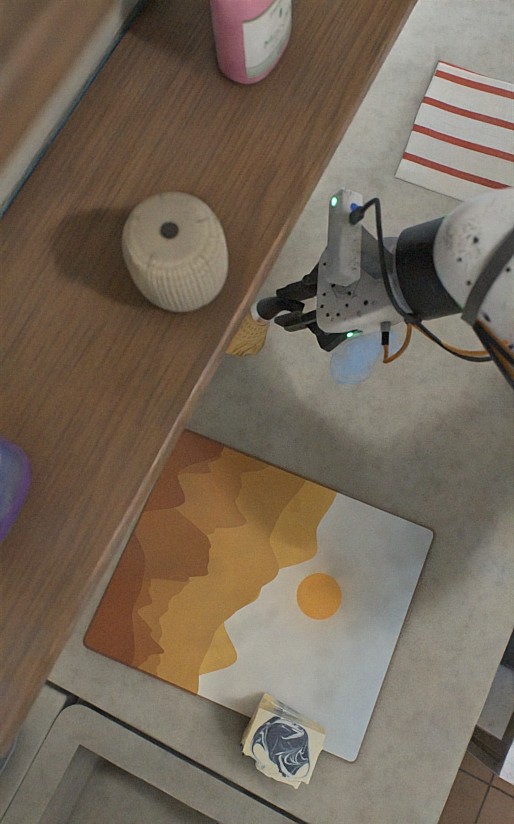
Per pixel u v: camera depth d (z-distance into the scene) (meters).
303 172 0.603
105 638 0.994
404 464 1.065
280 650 0.991
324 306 0.795
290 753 0.890
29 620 0.506
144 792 1.155
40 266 0.579
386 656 0.989
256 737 0.893
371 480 1.058
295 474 1.056
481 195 0.546
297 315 0.834
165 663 0.986
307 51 0.635
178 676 0.981
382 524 1.037
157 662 0.986
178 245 0.503
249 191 0.598
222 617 1.002
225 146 0.609
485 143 1.209
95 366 0.557
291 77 0.628
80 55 0.227
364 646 0.992
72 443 0.540
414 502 1.050
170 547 1.028
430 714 0.973
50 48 0.211
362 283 0.768
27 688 0.494
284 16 0.593
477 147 1.206
